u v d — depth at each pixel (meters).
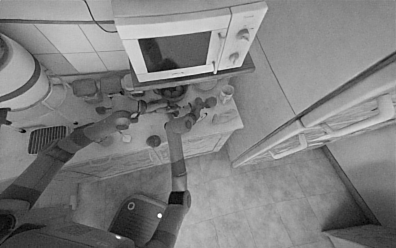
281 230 1.680
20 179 0.670
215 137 1.304
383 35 0.494
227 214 1.692
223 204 1.721
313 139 1.070
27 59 0.763
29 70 0.760
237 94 1.322
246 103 1.206
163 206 1.461
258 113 1.079
